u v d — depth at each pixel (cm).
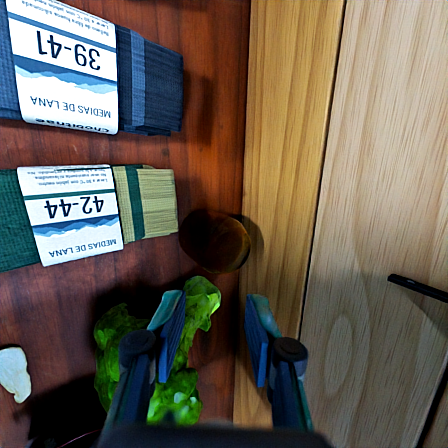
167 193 25.6
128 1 22.5
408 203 18.8
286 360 8.8
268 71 28.8
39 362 25.8
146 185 24.3
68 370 27.9
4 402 24.8
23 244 19.5
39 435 23.9
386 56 18.6
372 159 20.5
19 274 22.8
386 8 18.1
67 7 17.5
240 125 33.7
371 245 21.6
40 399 26.9
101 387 22.5
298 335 31.4
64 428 23.7
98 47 19.0
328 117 23.6
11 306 23.1
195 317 28.7
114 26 19.4
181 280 34.3
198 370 41.3
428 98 16.9
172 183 25.8
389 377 22.0
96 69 19.2
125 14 22.7
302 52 24.6
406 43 17.4
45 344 25.7
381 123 19.5
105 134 24.2
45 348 25.8
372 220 21.2
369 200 21.2
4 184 17.9
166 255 31.8
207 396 44.5
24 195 18.5
